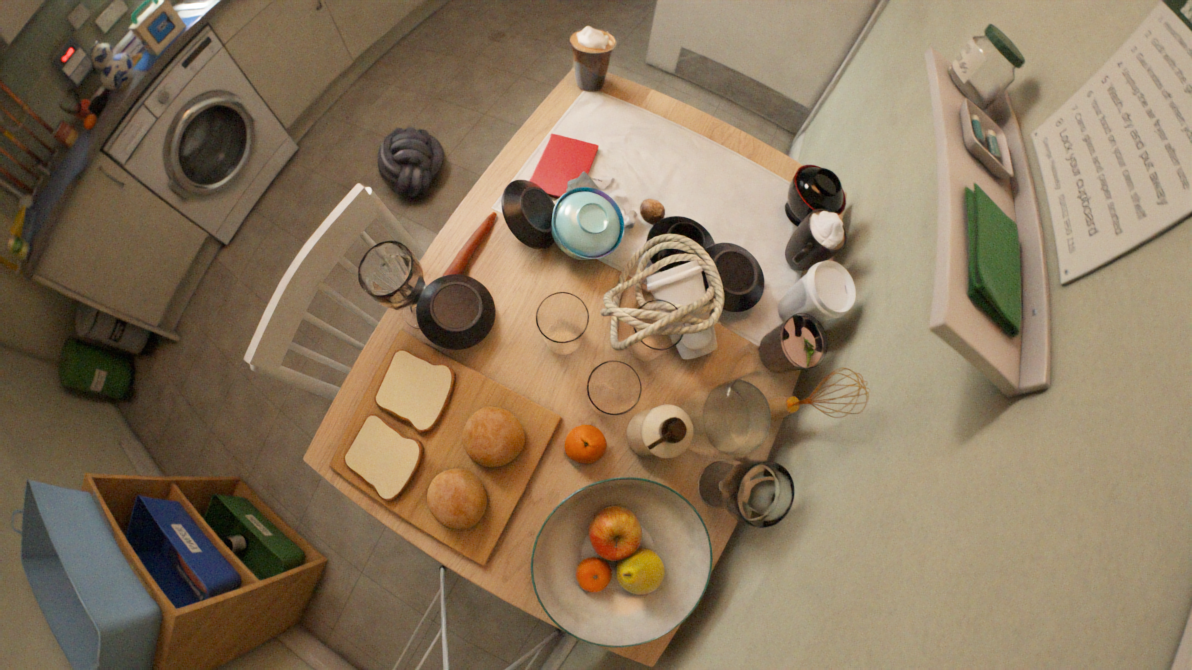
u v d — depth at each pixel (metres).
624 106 0.792
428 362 0.615
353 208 0.607
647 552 0.518
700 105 1.732
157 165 0.972
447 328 0.594
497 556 0.566
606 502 0.571
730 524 0.580
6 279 0.593
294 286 0.572
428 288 0.618
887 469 0.347
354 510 1.248
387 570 1.196
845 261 0.699
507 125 1.676
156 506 0.739
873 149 0.728
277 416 1.327
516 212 0.622
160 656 0.437
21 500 0.394
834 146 1.046
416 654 1.111
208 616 0.595
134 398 1.311
